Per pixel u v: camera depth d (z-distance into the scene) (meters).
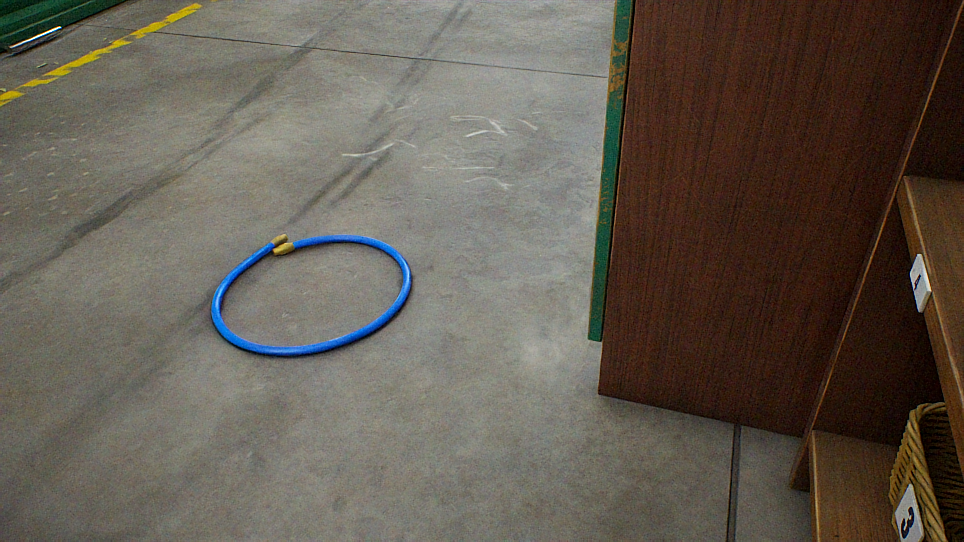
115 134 1.609
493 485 0.841
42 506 0.833
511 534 0.790
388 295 1.129
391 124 1.622
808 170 0.697
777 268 0.766
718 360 0.859
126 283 1.169
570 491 0.832
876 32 0.613
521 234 1.258
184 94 1.782
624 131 0.732
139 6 2.370
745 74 0.665
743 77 0.667
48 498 0.841
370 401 0.951
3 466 0.880
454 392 0.961
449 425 0.915
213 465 0.873
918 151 0.579
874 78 0.633
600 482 0.841
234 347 1.041
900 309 0.661
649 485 0.837
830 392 0.737
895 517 0.663
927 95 0.556
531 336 1.046
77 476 0.865
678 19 0.656
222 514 0.818
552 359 1.007
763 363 0.841
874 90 0.639
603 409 0.931
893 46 0.615
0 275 1.193
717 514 0.804
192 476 0.861
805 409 0.860
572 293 1.123
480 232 1.266
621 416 0.921
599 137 1.549
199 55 1.997
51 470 0.873
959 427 0.393
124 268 1.202
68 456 0.889
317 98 1.746
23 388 0.984
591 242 1.234
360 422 0.922
